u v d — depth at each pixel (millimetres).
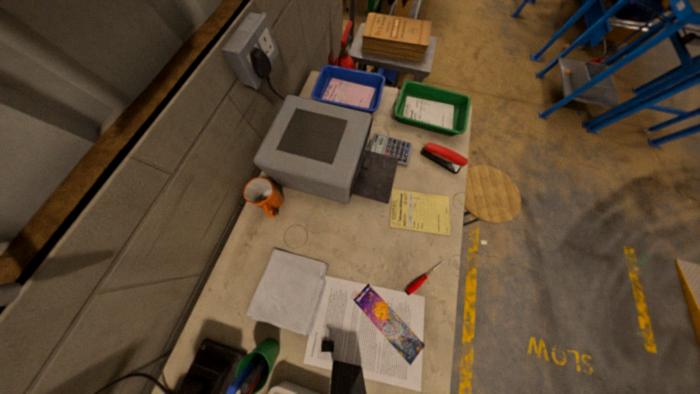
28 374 235
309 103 474
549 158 1643
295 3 557
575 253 1372
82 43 238
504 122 1774
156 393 410
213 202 458
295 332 441
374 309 465
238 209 565
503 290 1286
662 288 1296
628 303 1263
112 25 258
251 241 521
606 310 1249
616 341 1190
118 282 304
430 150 578
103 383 325
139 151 283
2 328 206
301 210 552
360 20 2288
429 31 1112
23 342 224
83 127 271
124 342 341
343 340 443
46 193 243
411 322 457
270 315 446
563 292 1284
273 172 445
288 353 435
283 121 455
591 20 2108
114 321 315
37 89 231
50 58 227
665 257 1366
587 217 1464
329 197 519
